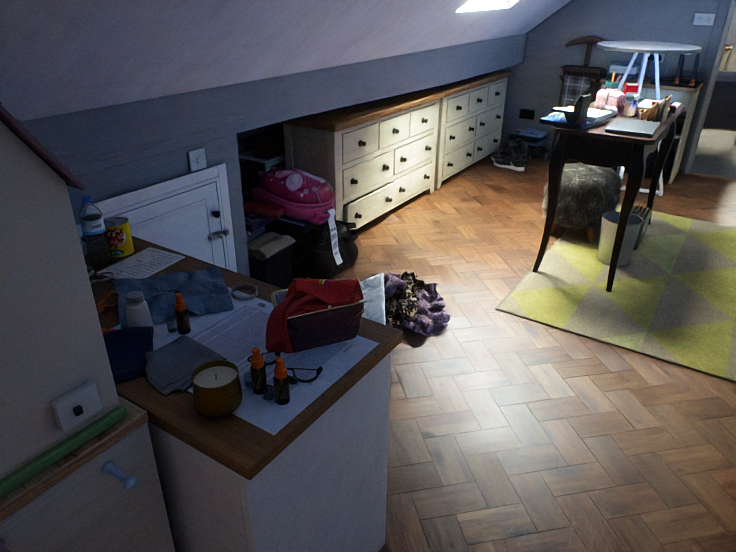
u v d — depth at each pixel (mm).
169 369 1214
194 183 2468
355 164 3510
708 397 2324
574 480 1926
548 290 3105
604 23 4985
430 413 2217
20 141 770
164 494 1223
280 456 1081
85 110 1992
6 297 808
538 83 5480
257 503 1057
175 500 1204
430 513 1800
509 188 4665
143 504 1115
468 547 1693
